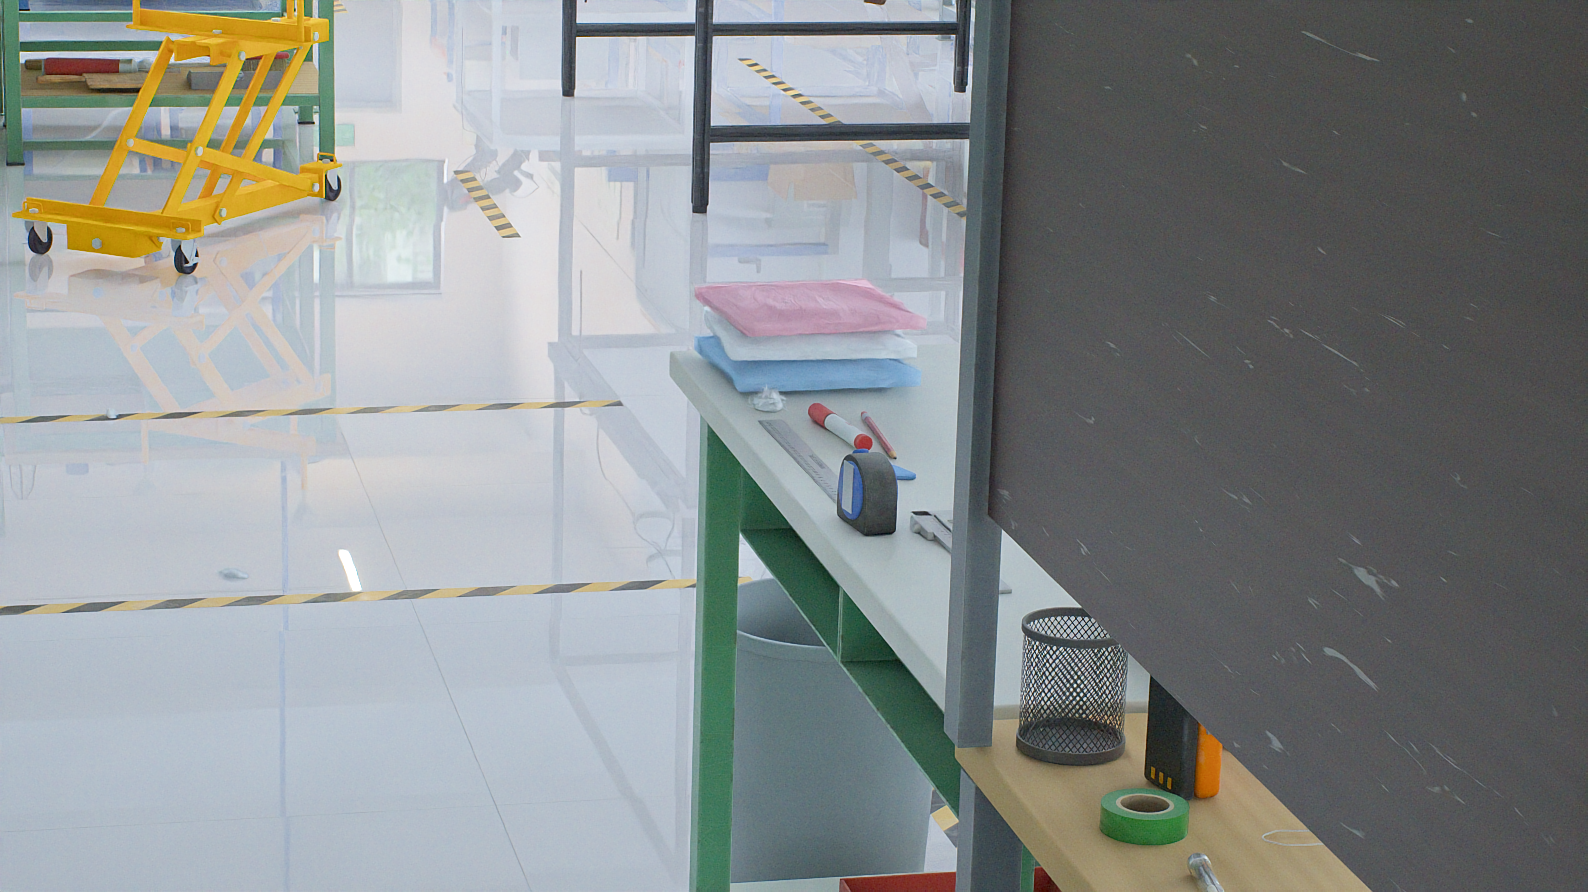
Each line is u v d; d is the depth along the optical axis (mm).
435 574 5674
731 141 8700
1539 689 1637
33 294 7606
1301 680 1935
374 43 11395
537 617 5467
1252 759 2014
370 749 4858
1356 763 1860
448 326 7423
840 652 3348
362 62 10989
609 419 6692
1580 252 1581
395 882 4387
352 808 4634
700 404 3639
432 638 5349
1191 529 2104
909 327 3625
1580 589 1591
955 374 3727
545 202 8812
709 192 9011
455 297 7703
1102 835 2413
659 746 4905
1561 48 1593
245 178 8476
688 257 8200
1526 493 1644
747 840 4138
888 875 3860
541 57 11205
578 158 9438
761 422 3498
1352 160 1840
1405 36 1767
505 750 4870
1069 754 2545
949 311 7713
